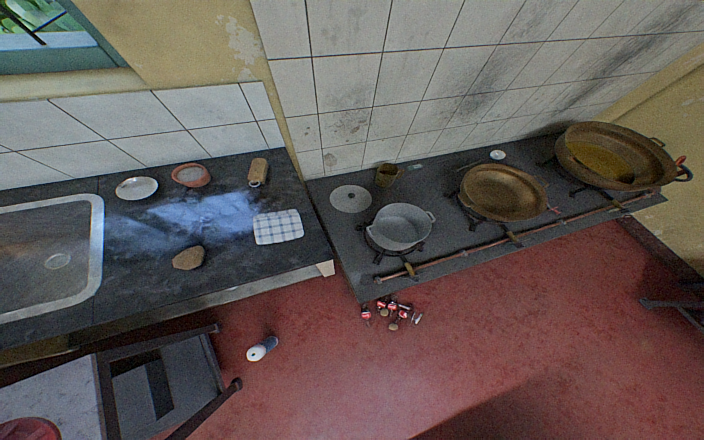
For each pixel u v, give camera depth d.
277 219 0.703
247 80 0.601
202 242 0.660
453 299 1.453
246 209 0.725
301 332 1.284
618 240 1.800
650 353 1.403
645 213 1.713
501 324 1.405
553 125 1.421
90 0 0.392
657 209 1.647
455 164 1.311
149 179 0.731
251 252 0.659
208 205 0.720
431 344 1.315
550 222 1.170
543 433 1.163
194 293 0.592
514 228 1.131
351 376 1.205
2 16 1.708
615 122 1.672
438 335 1.342
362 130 0.917
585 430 1.185
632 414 1.239
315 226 0.719
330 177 1.180
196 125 0.673
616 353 1.385
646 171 1.207
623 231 1.849
